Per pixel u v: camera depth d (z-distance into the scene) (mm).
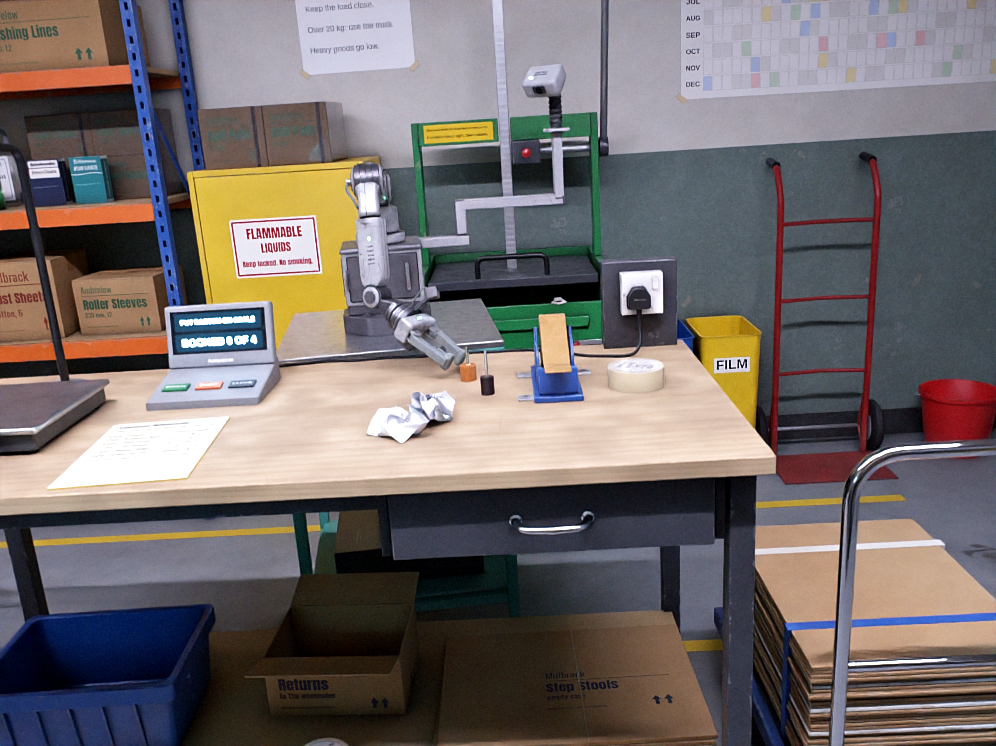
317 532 3155
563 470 1321
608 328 1946
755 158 3424
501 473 1323
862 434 3506
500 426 1512
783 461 3493
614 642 1958
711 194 3463
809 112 3375
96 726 1699
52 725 1695
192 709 1825
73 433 1620
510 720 1726
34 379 2016
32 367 3685
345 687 1797
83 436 1600
